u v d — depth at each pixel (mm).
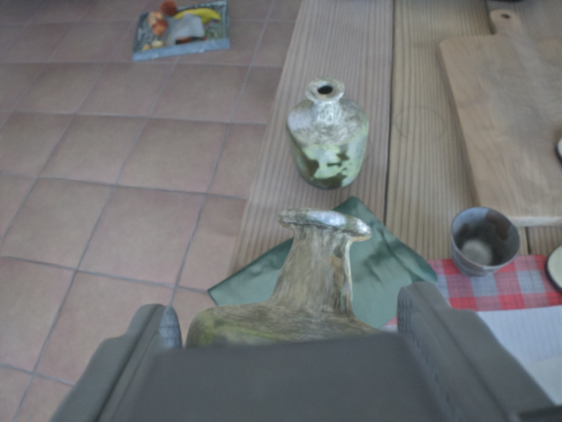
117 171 1748
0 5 2707
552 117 539
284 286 163
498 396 83
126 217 1616
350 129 457
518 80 582
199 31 2179
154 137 1836
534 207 467
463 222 437
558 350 393
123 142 1837
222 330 141
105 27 2370
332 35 699
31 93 2102
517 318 416
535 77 584
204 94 1959
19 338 1375
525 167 498
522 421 74
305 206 517
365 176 534
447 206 499
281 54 2075
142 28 2303
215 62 2084
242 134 1799
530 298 426
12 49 2363
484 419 79
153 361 51
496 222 430
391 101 612
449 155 541
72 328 1384
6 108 2058
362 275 457
